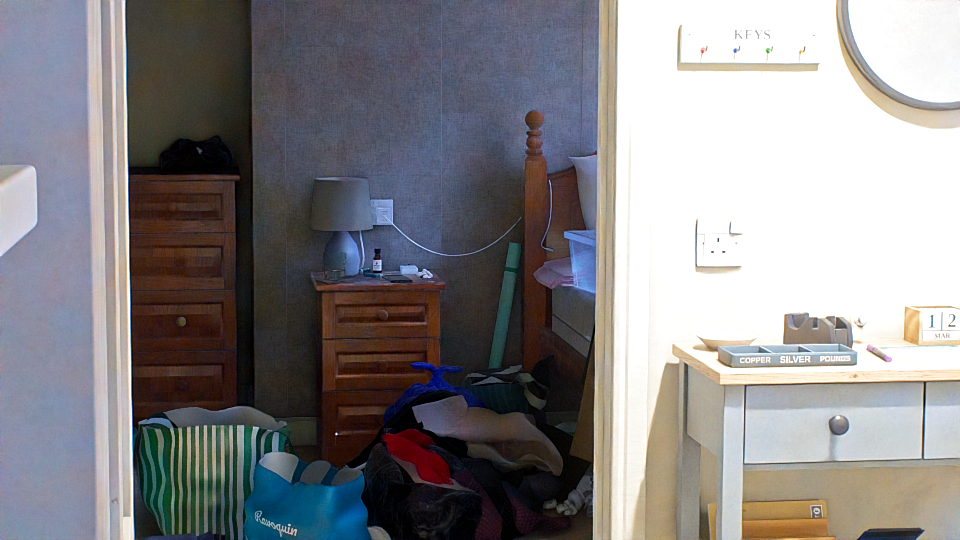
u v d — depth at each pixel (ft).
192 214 20.767
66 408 2.264
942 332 10.806
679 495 10.878
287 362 20.458
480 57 20.388
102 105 3.535
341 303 19.185
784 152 10.896
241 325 22.508
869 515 11.225
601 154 10.898
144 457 16.176
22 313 2.242
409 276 19.907
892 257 11.064
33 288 2.241
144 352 20.847
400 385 19.370
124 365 4.858
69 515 2.279
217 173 20.744
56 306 2.248
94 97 2.375
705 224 10.844
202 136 22.189
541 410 19.369
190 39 22.042
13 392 2.250
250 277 22.458
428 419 17.753
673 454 11.005
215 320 20.932
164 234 20.730
